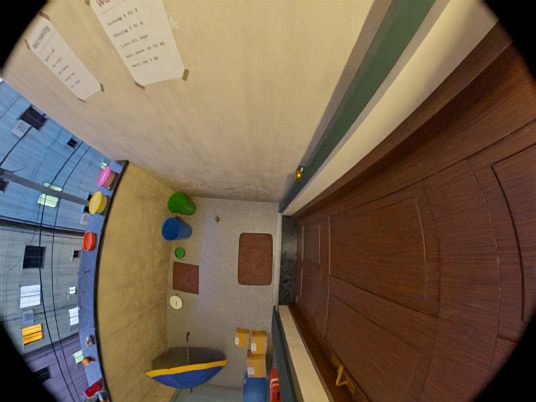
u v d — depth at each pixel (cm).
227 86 31.4
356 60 19.9
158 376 36.9
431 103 12.5
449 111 10.3
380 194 37.3
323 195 69.7
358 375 19.7
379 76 15.4
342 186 51.8
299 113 40.2
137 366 38.0
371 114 22.3
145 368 43.4
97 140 43.4
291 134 50.7
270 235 141.6
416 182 23.6
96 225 49.1
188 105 36.7
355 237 49.1
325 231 78.2
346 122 28.9
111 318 40.0
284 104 37.3
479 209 8.0
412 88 13.2
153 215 102.8
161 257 110.6
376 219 38.5
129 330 49.4
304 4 11.0
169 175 94.2
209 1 10.1
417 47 6.9
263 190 117.1
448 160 14.4
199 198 152.3
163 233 108.9
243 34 17.8
